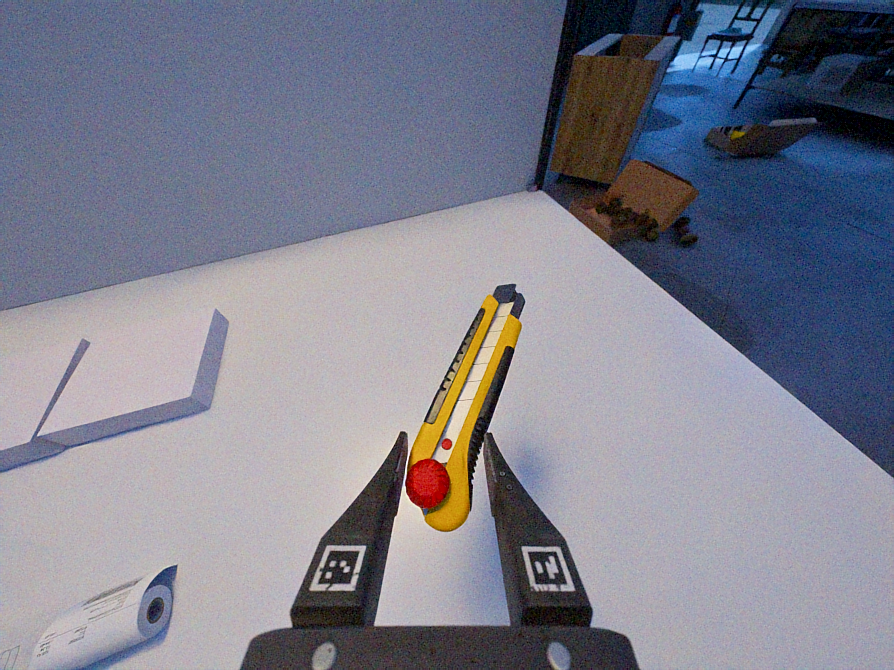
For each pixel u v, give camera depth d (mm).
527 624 93
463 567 313
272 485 368
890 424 1191
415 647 77
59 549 333
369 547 106
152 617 286
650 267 1827
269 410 431
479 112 632
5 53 379
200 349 454
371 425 413
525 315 532
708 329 500
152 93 448
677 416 408
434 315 538
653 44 2271
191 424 421
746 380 439
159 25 406
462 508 162
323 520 344
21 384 424
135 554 328
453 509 161
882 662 264
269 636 79
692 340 487
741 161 2699
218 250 643
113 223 544
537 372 458
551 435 397
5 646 286
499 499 133
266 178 579
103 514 354
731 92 4004
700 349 476
